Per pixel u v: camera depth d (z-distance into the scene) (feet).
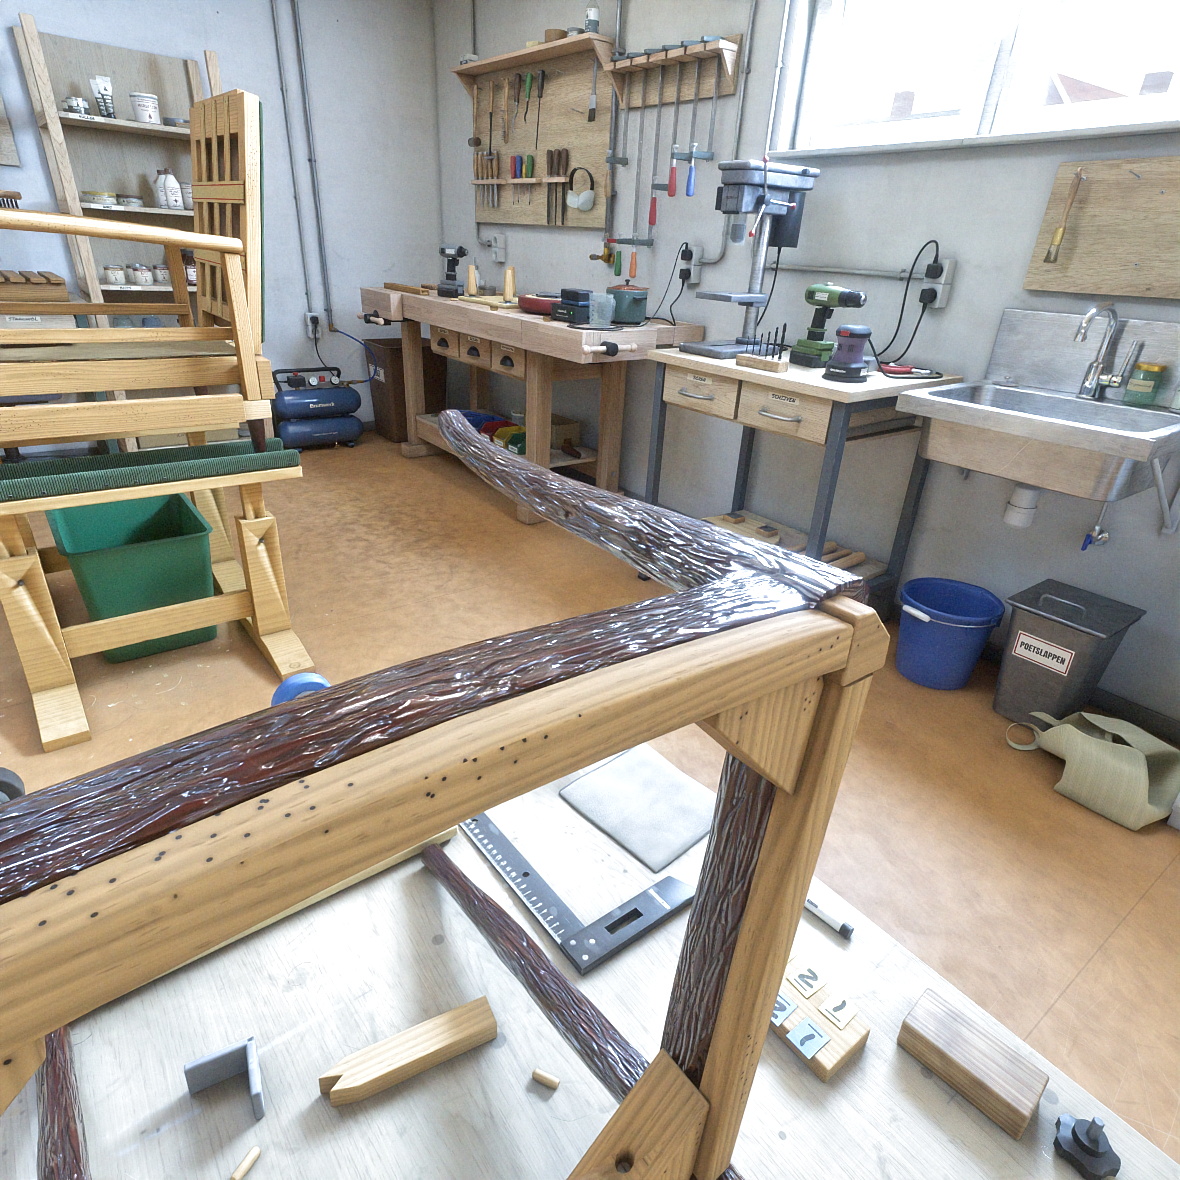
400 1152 1.862
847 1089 2.052
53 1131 1.735
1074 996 4.388
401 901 2.529
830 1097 2.030
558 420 12.379
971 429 6.190
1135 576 6.715
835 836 5.431
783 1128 1.954
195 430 7.917
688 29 9.179
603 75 10.327
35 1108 1.929
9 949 0.521
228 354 6.419
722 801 1.369
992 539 7.616
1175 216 5.901
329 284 13.961
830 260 8.342
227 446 6.696
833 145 8.213
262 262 6.295
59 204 11.139
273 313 13.566
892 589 8.397
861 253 8.041
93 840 0.594
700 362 7.630
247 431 13.313
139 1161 1.830
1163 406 6.257
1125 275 6.216
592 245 11.420
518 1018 2.178
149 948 0.564
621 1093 1.734
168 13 11.300
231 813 0.631
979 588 7.518
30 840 0.589
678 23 9.277
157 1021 2.133
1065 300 6.664
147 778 0.648
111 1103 1.942
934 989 2.339
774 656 0.965
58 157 10.212
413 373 13.219
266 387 6.431
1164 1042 4.178
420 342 13.089
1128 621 6.287
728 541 1.295
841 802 5.766
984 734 6.691
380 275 14.462
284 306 13.633
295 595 8.488
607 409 11.137
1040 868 5.270
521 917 2.492
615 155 10.613
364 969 2.297
